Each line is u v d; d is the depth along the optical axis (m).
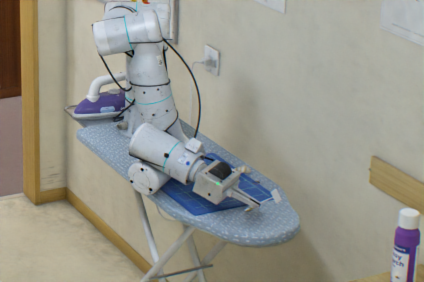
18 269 4.836
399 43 3.162
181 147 3.322
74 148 5.284
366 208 3.395
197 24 4.130
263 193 3.448
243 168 3.572
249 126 3.911
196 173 3.302
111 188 4.981
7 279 4.761
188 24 4.188
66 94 5.281
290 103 3.673
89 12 4.936
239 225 3.265
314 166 3.603
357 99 3.362
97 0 4.810
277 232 3.223
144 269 4.784
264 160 3.856
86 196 5.236
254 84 3.847
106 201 5.047
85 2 4.959
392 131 3.240
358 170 3.405
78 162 5.265
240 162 3.662
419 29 3.073
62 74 5.247
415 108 3.140
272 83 3.750
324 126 3.526
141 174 3.397
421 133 3.132
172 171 3.317
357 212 3.437
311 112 3.577
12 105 6.572
